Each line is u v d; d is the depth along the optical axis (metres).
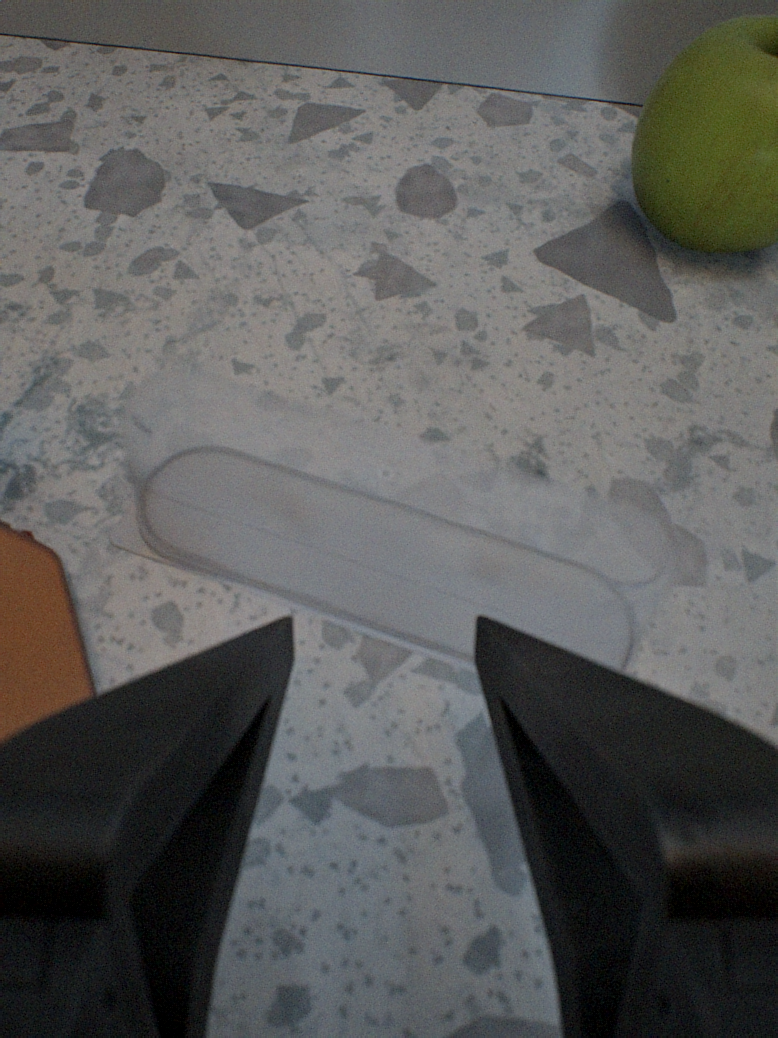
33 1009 0.061
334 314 0.245
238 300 0.247
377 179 0.282
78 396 0.225
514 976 0.152
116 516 0.204
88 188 0.275
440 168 0.287
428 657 0.186
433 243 0.265
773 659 0.189
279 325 0.242
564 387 0.233
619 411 0.228
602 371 0.237
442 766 0.173
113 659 0.183
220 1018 0.147
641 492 0.213
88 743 0.083
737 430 0.226
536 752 0.118
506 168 0.289
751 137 0.217
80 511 0.204
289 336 0.240
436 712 0.179
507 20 0.293
